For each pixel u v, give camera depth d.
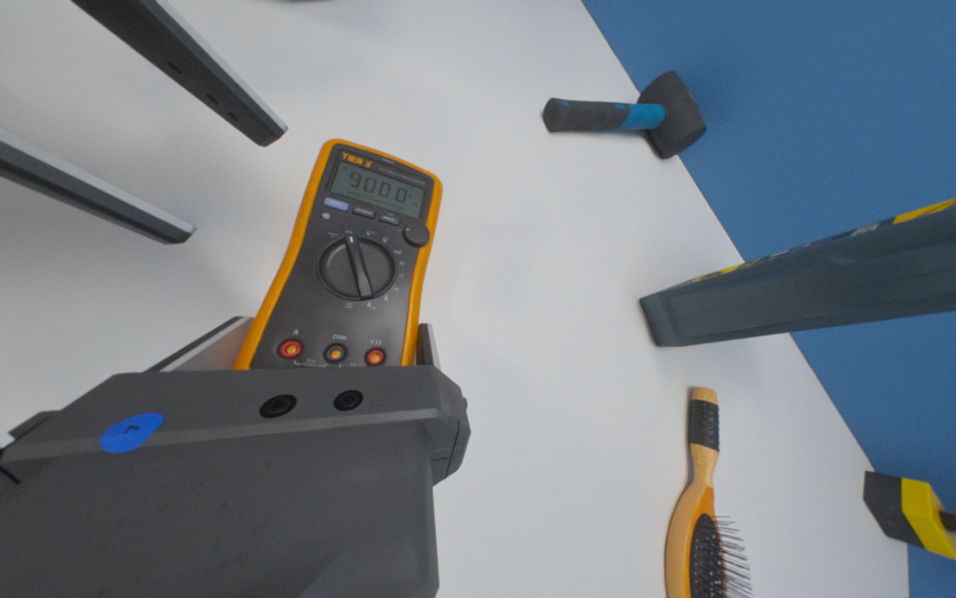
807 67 0.314
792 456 0.332
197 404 0.063
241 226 0.155
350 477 0.058
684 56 0.393
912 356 0.343
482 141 0.261
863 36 0.279
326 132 0.194
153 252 0.136
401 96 0.234
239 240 0.153
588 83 0.389
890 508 0.356
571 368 0.227
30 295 0.115
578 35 0.422
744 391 0.329
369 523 0.051
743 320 0.200
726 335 0.223
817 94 0.316
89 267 0.125
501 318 0.212
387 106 0.224
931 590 0.350
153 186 0.143
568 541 0.183
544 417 0.202
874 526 0.369
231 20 0.188
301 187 0.176
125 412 0.058
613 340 0.258
